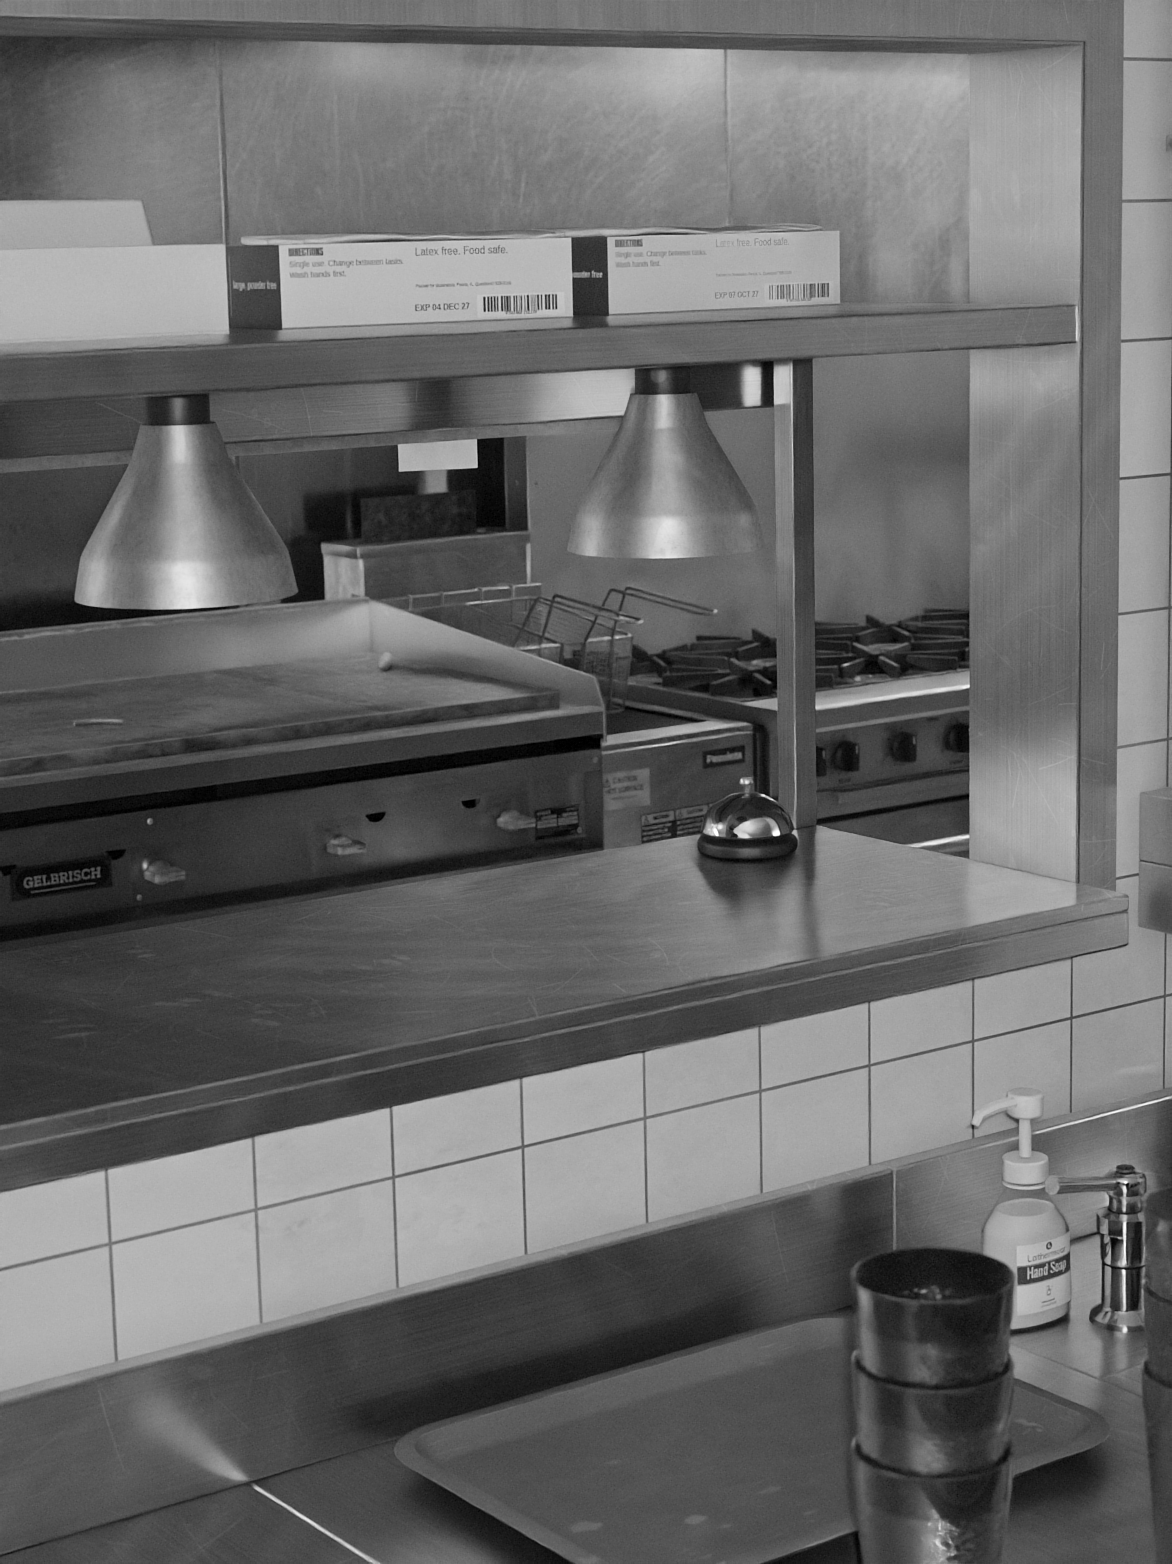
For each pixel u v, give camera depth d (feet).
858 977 7.291
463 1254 6.951
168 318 6.856
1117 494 7.860
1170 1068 8.282
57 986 7.104
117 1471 6.333
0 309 6.598
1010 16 7.423
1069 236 7.688
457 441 8.065
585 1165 7.126
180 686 16.467
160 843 14.520
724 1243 7.240
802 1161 7.530
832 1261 7.455
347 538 18.509
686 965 7.166
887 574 20.363
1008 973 7.866
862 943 7.343
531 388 8.123
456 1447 6.642
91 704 15.902
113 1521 6.346
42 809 14.455
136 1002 6.938
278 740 15.080
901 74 20.605
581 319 7.409
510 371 6.703
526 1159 7.021
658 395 7.613
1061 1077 8.035
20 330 6.634
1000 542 8.031
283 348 6.358
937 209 20.957
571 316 7.535
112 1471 6.325
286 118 17.877
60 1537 6.281
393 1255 6.835
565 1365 7.002
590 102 19.135
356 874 15.118
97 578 6.796
